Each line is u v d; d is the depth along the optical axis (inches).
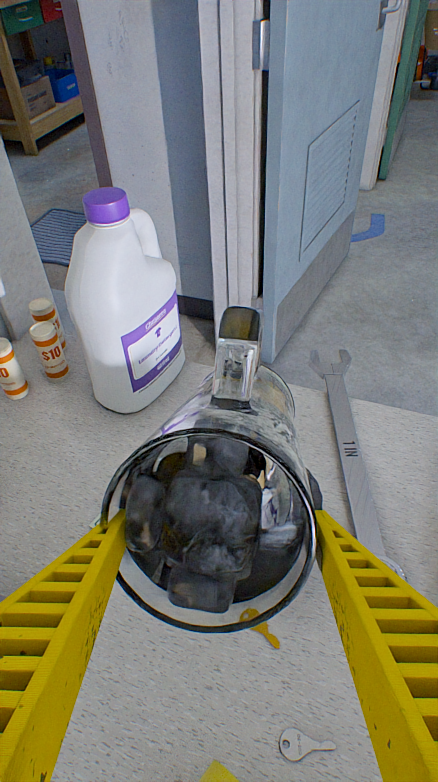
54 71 158.21
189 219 73.54
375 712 3.71
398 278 91.72
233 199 59.47
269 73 49.67
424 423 20.68
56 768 12.99
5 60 127.77
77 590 4.51
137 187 73.00
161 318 20.28
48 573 4.79
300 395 22.13
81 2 58.83
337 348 78.64
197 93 61.13
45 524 18.10
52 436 21.06
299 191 63.01
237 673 14.39
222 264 66.90
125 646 15.04
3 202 22.73
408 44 102.06
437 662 3.87
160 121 65.13
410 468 19.13
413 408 69.04
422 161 129.16
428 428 20.49
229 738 13.29
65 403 22.41
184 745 13.23
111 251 17.16
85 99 66.23
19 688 3.58
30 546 17.51
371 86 75.80
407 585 4.65
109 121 67.63
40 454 20.40
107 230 17.33
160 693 14.11
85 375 23.67
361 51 66.77
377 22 68.76
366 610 4.26
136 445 20.52
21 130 140.02
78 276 17.67
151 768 12.91
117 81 63.60
